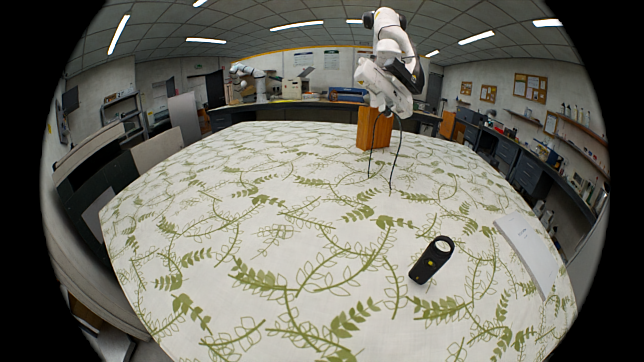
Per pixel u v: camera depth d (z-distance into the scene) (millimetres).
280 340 144
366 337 149
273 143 749
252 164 561
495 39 925
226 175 495
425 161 617
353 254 271
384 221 338
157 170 540
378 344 138
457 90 3608
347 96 1701
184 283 182
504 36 679
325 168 537
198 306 157
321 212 362
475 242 260
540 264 123
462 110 2765
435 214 349
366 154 646
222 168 538
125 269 141
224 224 315
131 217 272
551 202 728
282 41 3609
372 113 594
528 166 1014
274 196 407
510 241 223
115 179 429
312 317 177
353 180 477
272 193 418
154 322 96
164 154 798
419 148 753
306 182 465
